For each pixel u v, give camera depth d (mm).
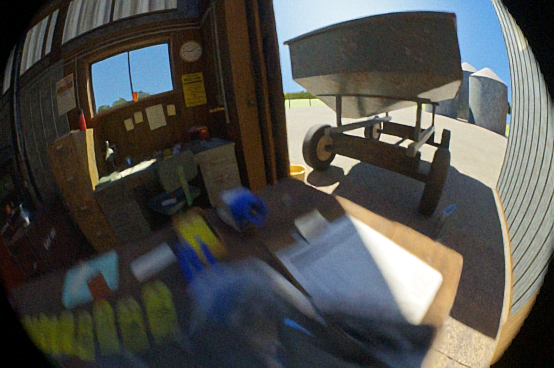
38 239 405
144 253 349
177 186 1216
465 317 369
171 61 1697
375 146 1776
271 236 393
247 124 1599
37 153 743
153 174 1342
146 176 1306
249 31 1255
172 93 1749
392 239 320
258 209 436
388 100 1506
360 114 2290
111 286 238
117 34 1019
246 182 1898
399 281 224
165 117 1825
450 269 197
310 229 378
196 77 1865
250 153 1722
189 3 1450
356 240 339
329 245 341
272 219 449
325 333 54
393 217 1478
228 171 1784
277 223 433
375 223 378
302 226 381
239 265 323
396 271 245
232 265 324
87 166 1027
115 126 1472
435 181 1076
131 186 1240
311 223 388
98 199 1056
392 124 3005
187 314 55
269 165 1807
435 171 1083
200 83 1925
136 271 287
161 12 1275
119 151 1591
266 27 1162
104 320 156
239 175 2015
